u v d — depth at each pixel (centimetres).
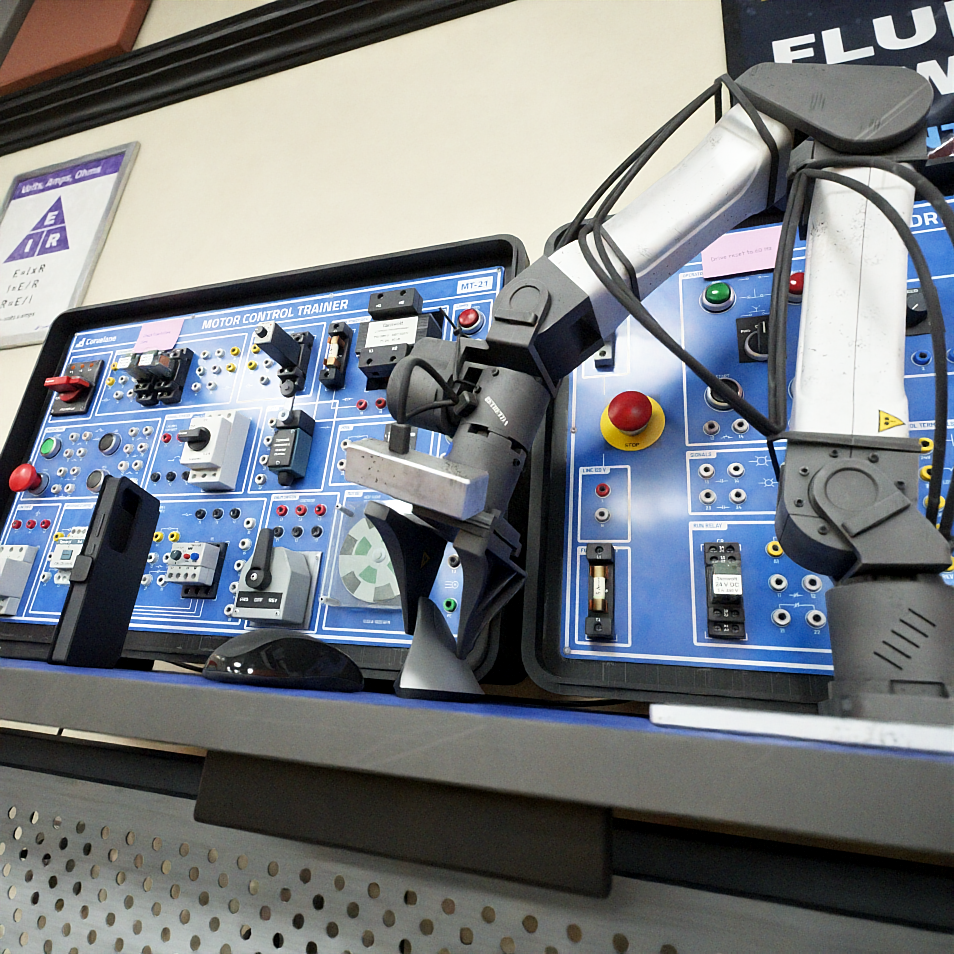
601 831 25.5
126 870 39.2
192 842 38.5
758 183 43.4
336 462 66.2
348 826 28.9
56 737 64.1
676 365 57.4
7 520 80.2
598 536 53.9
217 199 150.9
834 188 38.6
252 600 58.4
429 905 32.8
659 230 43.3
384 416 66.3
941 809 17.3
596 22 129.5
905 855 66.1
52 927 39.5
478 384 44.5
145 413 79.0
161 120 173.6
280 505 65.9
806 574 47.5
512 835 26.5
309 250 133.0
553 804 26.4
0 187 190.8
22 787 44.2
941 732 21.1
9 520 80.1
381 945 32.9
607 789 20.2
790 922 27.8
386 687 65.9
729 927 28.5
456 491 33.6
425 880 33.4
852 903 37.7
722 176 42.8
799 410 34.9
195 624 64.5
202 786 32.0
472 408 43.0
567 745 21.1
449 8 145.6
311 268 75.1
